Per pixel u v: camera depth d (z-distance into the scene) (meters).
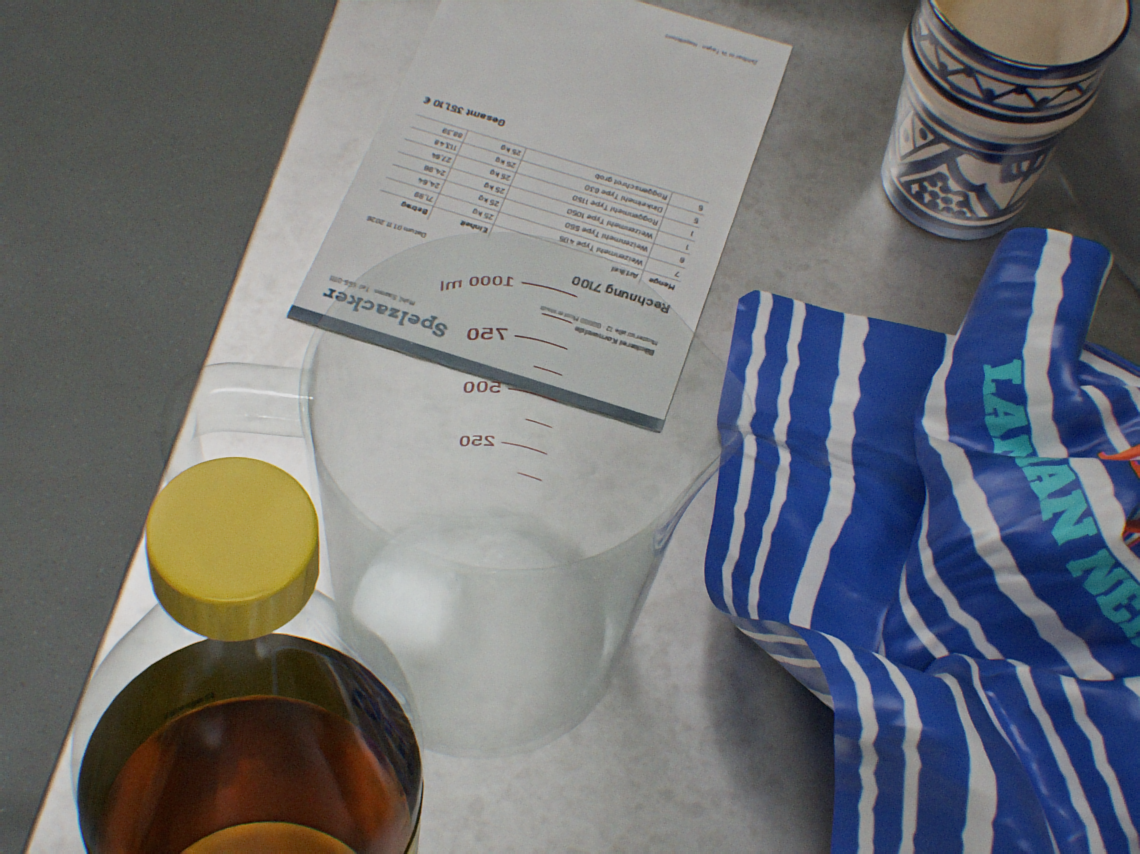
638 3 0.891
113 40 2.021
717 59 0.877
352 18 0.871
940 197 0.816
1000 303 0.734
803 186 0.844
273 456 0.748
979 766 0.635
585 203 0.826
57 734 1.617
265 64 2.023
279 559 0.395
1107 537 0.675
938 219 0.827
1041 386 0.711
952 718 0.635
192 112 1.981
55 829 0.663
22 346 1.814
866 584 0.737
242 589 0.391
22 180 1.915
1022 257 0.740
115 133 1.957
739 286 0.812
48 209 1.899
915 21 0.777
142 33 2.030
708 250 0.819
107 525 1.724
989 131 0.770
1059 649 0.707
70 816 0.666
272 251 0.799
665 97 0.862
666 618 0.727
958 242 0.836
